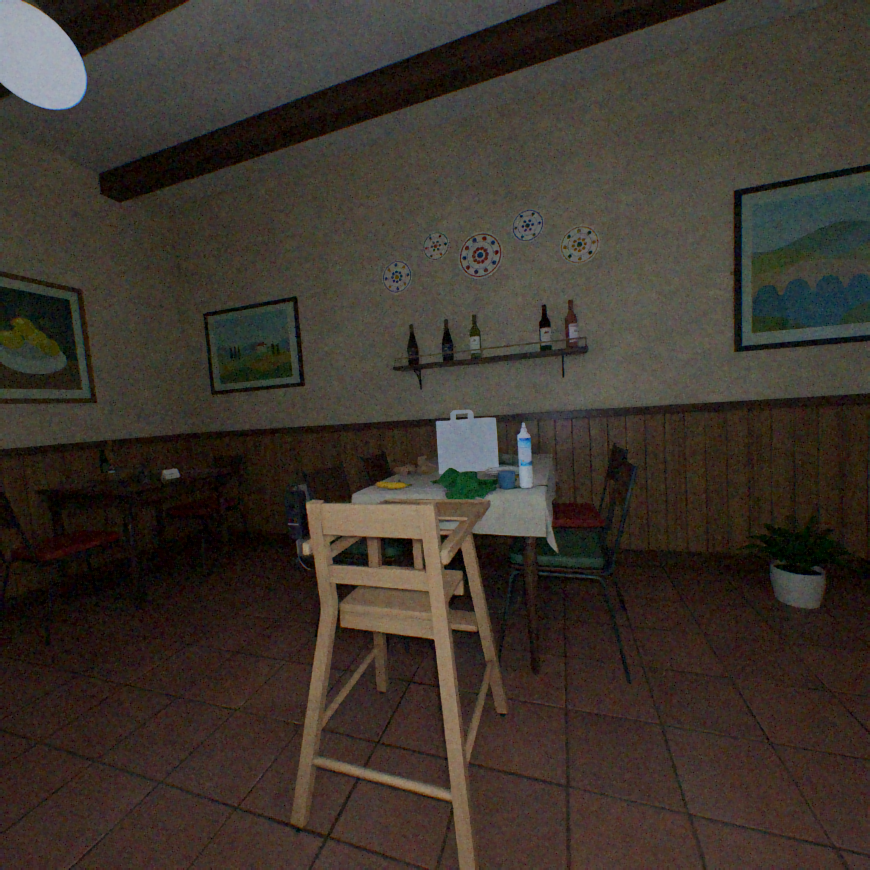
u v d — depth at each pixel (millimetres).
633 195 2369
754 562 2318
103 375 2959
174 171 2778
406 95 2245
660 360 2397
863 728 1240
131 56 2063
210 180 3156
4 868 999
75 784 1224
